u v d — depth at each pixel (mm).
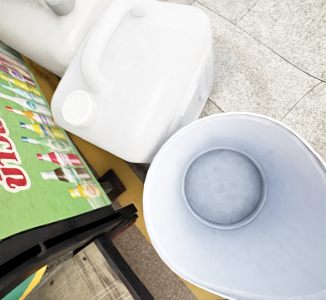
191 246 389
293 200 348
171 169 440
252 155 533
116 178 728
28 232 219
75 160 435
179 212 487
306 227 294
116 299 316
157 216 353
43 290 362
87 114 301
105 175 743
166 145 329
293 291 256
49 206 278
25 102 424
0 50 515
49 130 434
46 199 283
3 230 200
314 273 259
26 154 314
